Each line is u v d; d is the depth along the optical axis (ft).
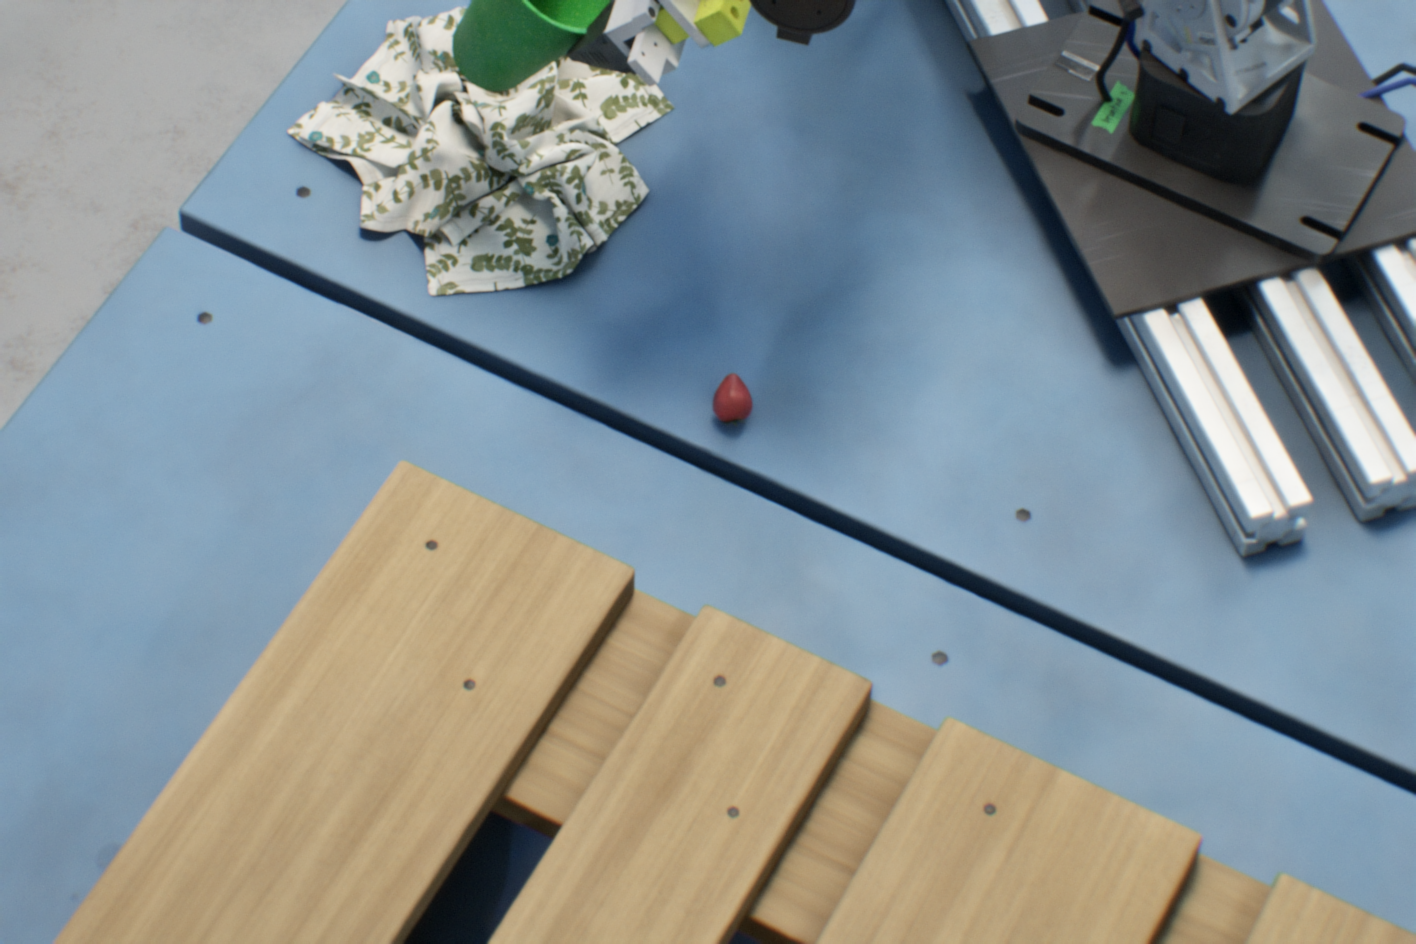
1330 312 7.604
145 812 6.975
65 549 7.325
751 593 7.309
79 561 7.309
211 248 7.789
